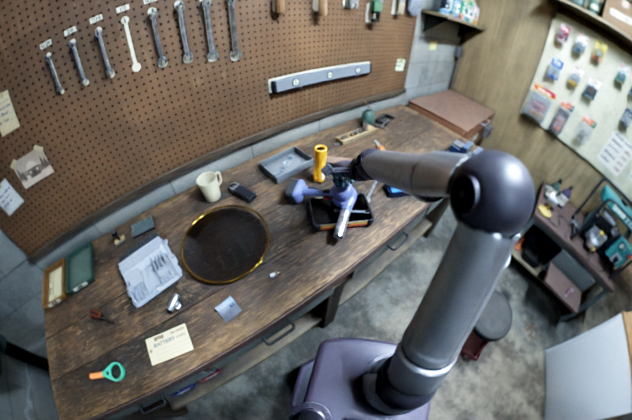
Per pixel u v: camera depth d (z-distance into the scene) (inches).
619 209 31.34
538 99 49.88
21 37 7.62
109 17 14.87
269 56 32.60
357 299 61.04
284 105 40.55
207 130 33.92
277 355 50.17
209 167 38.88
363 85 49.76
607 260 36.41
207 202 35.87
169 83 25.56
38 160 16.65
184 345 20.98
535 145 59.85
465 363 46.76
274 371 47.35
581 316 48.10
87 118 19.92
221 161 39.86
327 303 41.06
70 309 20.40
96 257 27.01
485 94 67.60
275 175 39.63
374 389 13.71
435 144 49.82
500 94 62.89
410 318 56.90
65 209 22.71
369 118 51.05
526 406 34.04
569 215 50.66
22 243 17.88
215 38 25.68
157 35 20.04
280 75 36.09
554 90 45.56
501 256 7.70
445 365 10.06
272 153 44.94
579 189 50.14
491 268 7.92
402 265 68.24
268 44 31.11
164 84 25.16
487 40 56.29
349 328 55.51
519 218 6.88
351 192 31.62
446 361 9.93
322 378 16.78
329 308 44.19
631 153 29.10
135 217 33.03
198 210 34.67
